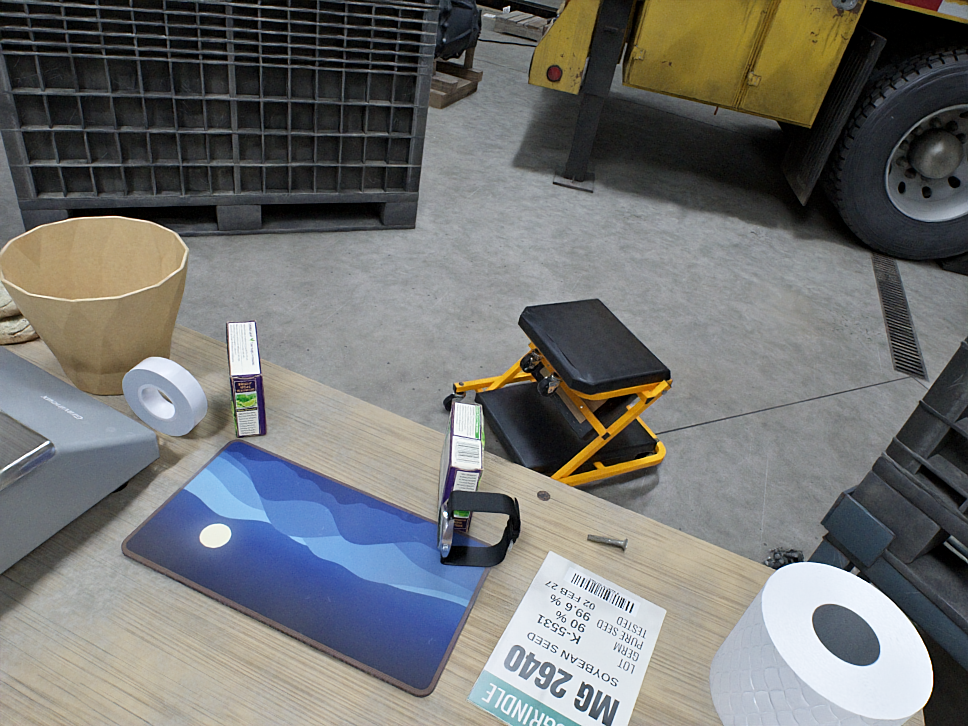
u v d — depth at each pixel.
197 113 2.295
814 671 0.407
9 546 0.447
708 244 3.273
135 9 2.004
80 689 0.415
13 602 0.452
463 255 2.751
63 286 0.631
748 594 0.565
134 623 0.456
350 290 2.398
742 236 3.432
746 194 3.970
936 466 1.063
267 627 0.471
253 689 0.435
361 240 2.708
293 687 0.441
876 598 0.461
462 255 2.750
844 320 2.874
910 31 4.219
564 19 3.136
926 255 3.501
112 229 0.642
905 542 1.123
